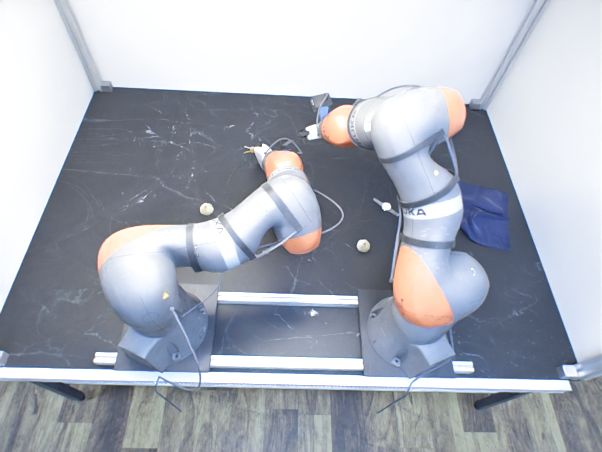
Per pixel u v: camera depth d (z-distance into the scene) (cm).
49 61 153.9
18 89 136.5
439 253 91.2
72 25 163.4
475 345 133.8
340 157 176.3
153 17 164.3
